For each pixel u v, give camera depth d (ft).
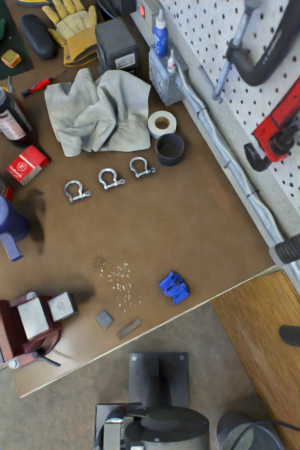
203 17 1.539
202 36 1.626
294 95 1.055
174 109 2.461
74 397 4.566
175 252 2.098
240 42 1.262
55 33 2.650
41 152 2.334
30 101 2.478
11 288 2.019
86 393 4.583
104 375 4.659
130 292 2.014
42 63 2.599
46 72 2.570
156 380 4.279
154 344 4.797
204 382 4.635
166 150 2.329
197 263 2.076
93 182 2.258
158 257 2.087
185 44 2.011
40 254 2.090
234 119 1.828
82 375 4.658
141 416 1.816
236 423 3.877
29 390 1.835
